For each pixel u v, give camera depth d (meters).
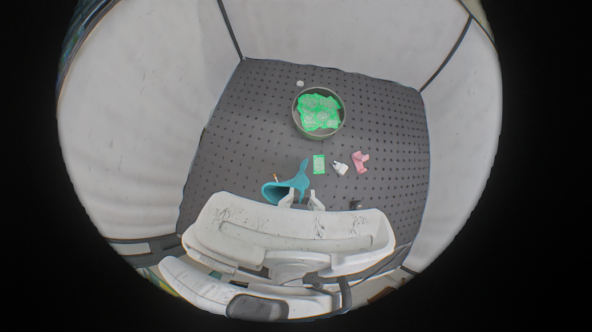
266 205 0.116
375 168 0.512
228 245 0.060
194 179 0.558
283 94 0.770
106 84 0.168
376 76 0.755
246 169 0.581
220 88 0.806
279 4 0.561
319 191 0.498
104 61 0.147
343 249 0.058
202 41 0.572
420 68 0.538
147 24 0.268
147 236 0.172
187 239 0.056
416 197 0.345
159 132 0.408
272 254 0.055
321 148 0.599
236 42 0.825
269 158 0.601
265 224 0.090
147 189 0.304
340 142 0.600
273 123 0.689
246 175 0.566
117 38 0.172
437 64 0.436
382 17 0.439
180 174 0.517
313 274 0.243
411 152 0.491
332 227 0.085
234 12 0.647
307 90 0.675
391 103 0.661
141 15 0.229
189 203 0.484
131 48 0.238
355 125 0.632
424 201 0.304
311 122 0.589
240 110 0.746
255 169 0.579
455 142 0.250
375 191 0.445
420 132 0.530
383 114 0.636
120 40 0.186
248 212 0.102
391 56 0.587
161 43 0.356
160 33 0.334
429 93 0.561
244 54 0.956
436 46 0.363
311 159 0.579
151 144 0.367
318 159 0.573
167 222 0.345
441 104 0.427
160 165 0.401
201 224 0.073
